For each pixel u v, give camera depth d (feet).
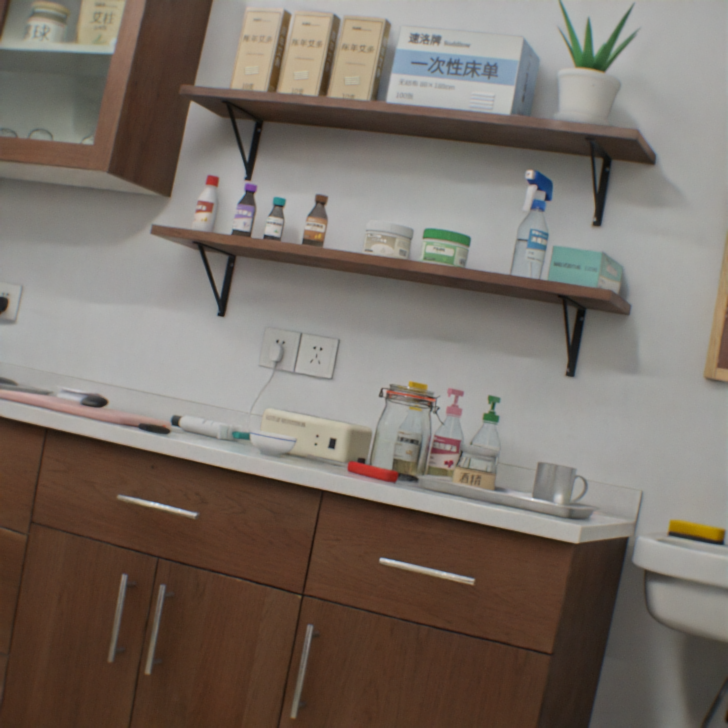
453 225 9.314
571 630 7.534
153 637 7.934
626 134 8.237
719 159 8.663
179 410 9.911
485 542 7.386
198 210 9.530
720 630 7.223
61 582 8.378
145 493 8.206
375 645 7.565
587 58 8.471
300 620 7.748
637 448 8.697
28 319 10.567
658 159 8.818
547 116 9.133
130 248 10.269
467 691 7.340
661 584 7.425
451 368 9.223
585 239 8.957
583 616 7.770
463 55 8.779
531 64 8.930
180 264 10.089
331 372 9.518
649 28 8.916
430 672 7.429
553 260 8.414
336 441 8.682
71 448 8.437
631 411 8.735
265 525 7.886
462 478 8.128
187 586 8.040
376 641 7.565
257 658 7.827
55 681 8.333
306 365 9.592
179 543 8.087
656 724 8.466
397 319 9.403
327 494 7.760
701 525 8.201
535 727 7.179
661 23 8.888
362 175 9.604
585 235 8.959
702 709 8.365
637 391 8.733
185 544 8.071
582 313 8.899
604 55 8.456
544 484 7.947
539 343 9.010
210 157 10.083
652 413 8.682
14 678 8.453
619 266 8.684
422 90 8.855
